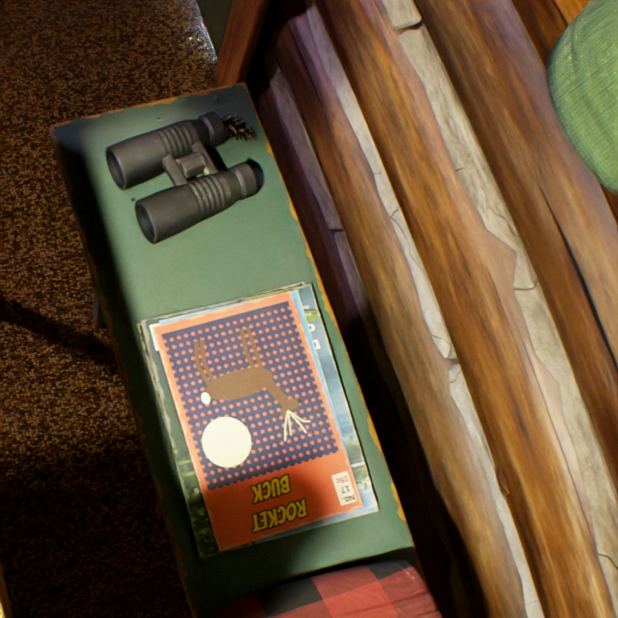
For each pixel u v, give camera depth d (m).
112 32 1.291
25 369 1.136
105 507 1.093
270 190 0.748
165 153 0.702
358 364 1.081
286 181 1.181
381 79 0.781
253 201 0.744
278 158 1.187
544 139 0.557
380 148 0.828
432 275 0.789
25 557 1.070
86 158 0.745
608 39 0.288
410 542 0.671
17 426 1.115
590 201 0.532
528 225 0.607
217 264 0.725
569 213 0.551
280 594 0.622
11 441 1.109
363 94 0.828
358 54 0.807
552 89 0.330
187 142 0.707
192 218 0.694
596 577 0.635
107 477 1.104
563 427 0.653
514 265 0.680
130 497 1.099
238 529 0.650
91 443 1.115
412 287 0.878
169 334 0.689
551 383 0.660
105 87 1.262
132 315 0.708
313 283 0.726
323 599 0.612
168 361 0.683
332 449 0.671
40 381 1.133
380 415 1.051
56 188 1.211
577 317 0.568
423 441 0.915
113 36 1.289
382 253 0.908
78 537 1.081
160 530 1.090
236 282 0.722
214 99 0.770
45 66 1.266
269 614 0.608
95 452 1.112
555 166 0.553
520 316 0.678
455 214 0.722
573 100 0.316
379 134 0.818
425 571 1.013
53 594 1.059
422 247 0.794
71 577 1.067
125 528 1.087
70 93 1.256
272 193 0.747
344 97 0.922
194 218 0.696
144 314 0.709
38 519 1.084
